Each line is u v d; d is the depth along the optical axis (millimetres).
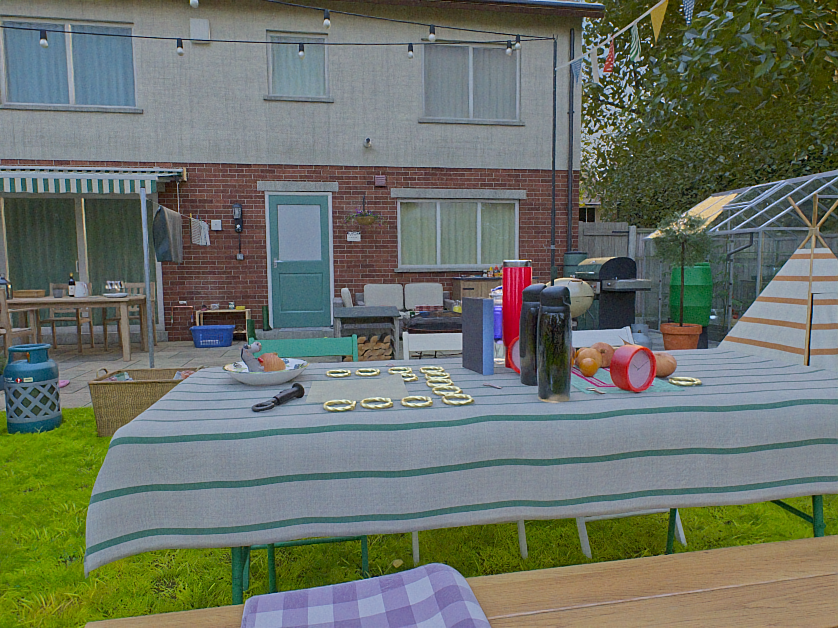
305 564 2012
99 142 7922
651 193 14374
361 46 8386
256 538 1082
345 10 8305
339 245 8597
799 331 3825
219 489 1070
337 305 6570
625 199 15732
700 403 1238
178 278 8260
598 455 1178
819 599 1014
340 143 8457
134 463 1048
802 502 2480
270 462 1073
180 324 8320
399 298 8547
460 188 8824
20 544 2164
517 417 1162
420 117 8617
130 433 1049
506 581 1081
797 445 1257
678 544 2128
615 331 2426
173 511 1069
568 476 1171
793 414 1255
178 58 7994
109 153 7955
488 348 1572
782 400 1268
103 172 7856
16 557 2086
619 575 1098
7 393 3602
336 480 1094
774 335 4030
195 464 1063
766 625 942
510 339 1624
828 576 1088
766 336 4092
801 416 1257
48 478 2792
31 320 6176
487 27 8664
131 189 6787
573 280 5831
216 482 1069
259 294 8467
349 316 5676
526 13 8410
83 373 5813
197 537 1074
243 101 8184
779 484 1261
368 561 2001
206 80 8078
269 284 8497
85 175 6691
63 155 7862
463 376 1569
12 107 7679
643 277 9125
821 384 1420
